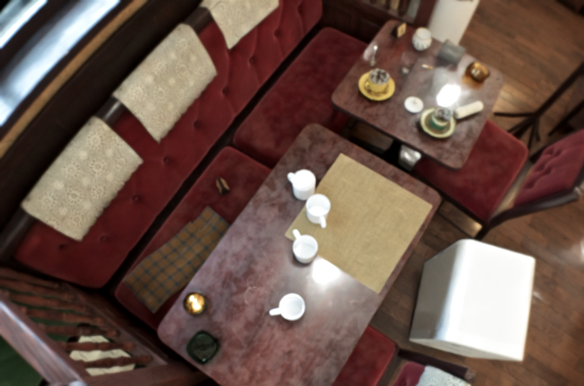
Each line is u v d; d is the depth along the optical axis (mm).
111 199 1151
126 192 1191
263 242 1190
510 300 1268
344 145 1277
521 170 1571
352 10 1590
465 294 1276
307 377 1082
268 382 1079
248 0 1192
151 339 1322
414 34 1347
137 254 1480
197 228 1421
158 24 1031
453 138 1281
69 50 720
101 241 1226
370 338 1336
